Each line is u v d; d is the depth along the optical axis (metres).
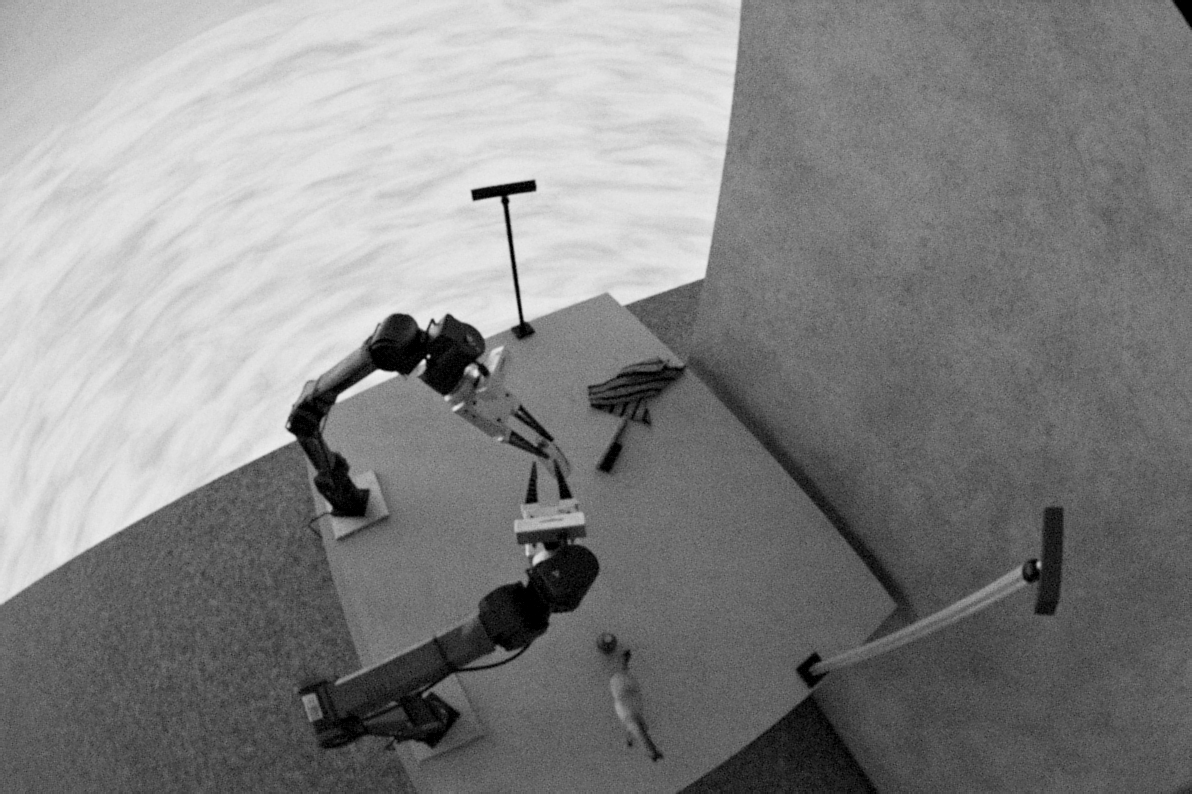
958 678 0.709
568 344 1.413
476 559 0.995
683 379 1.305
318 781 1.245
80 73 1.388
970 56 0.303
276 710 1.419
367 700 0.429
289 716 1.410
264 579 1.802
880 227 0.627
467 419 0.694
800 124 0.663
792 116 0.668
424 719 0.644
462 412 0.682
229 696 1.424
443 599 0.937
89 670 1.316
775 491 1.064
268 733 1.347
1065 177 0.272
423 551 1.009
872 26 0.411
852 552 0.943
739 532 1.005
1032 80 0.236
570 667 0.840
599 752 0.726
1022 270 0.408
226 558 1.859
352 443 1.210
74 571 1.692
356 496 1.032
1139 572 0.259
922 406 0.691
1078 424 0.380
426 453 1.181
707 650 0.843
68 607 1.526
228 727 1.329
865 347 0.777
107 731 1.124
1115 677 0.267
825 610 0.865
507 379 1.332
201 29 2.899
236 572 1.815
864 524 0.943
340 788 1.240
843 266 0.745
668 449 1.159
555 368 1.351
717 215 1.005
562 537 0.557
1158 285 0.182
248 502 2.066
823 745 1.281
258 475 2.173
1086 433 0.367
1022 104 0.275
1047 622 0.463
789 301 0.923
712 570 0.953
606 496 1.084
